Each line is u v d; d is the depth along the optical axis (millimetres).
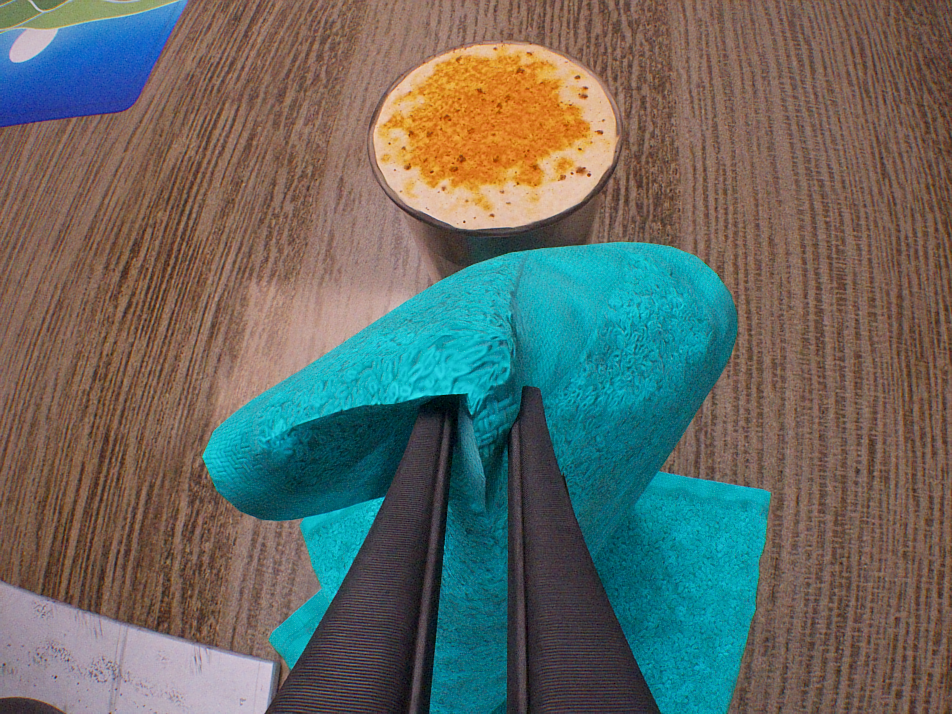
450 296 112
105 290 419
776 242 383
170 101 478
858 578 308
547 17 468
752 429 344
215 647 325
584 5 470
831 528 320
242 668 316
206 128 461
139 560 351
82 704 313
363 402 97
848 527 319
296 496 117
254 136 452
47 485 373
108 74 502
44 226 449
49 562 354
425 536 77
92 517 363
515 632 66
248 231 422
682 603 305
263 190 433
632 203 401
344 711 55
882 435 334
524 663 61
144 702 312
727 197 397
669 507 325
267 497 111
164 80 489
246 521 354
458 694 199
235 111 464
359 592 68
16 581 352
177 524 357
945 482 319
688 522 323
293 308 398
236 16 507
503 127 233
